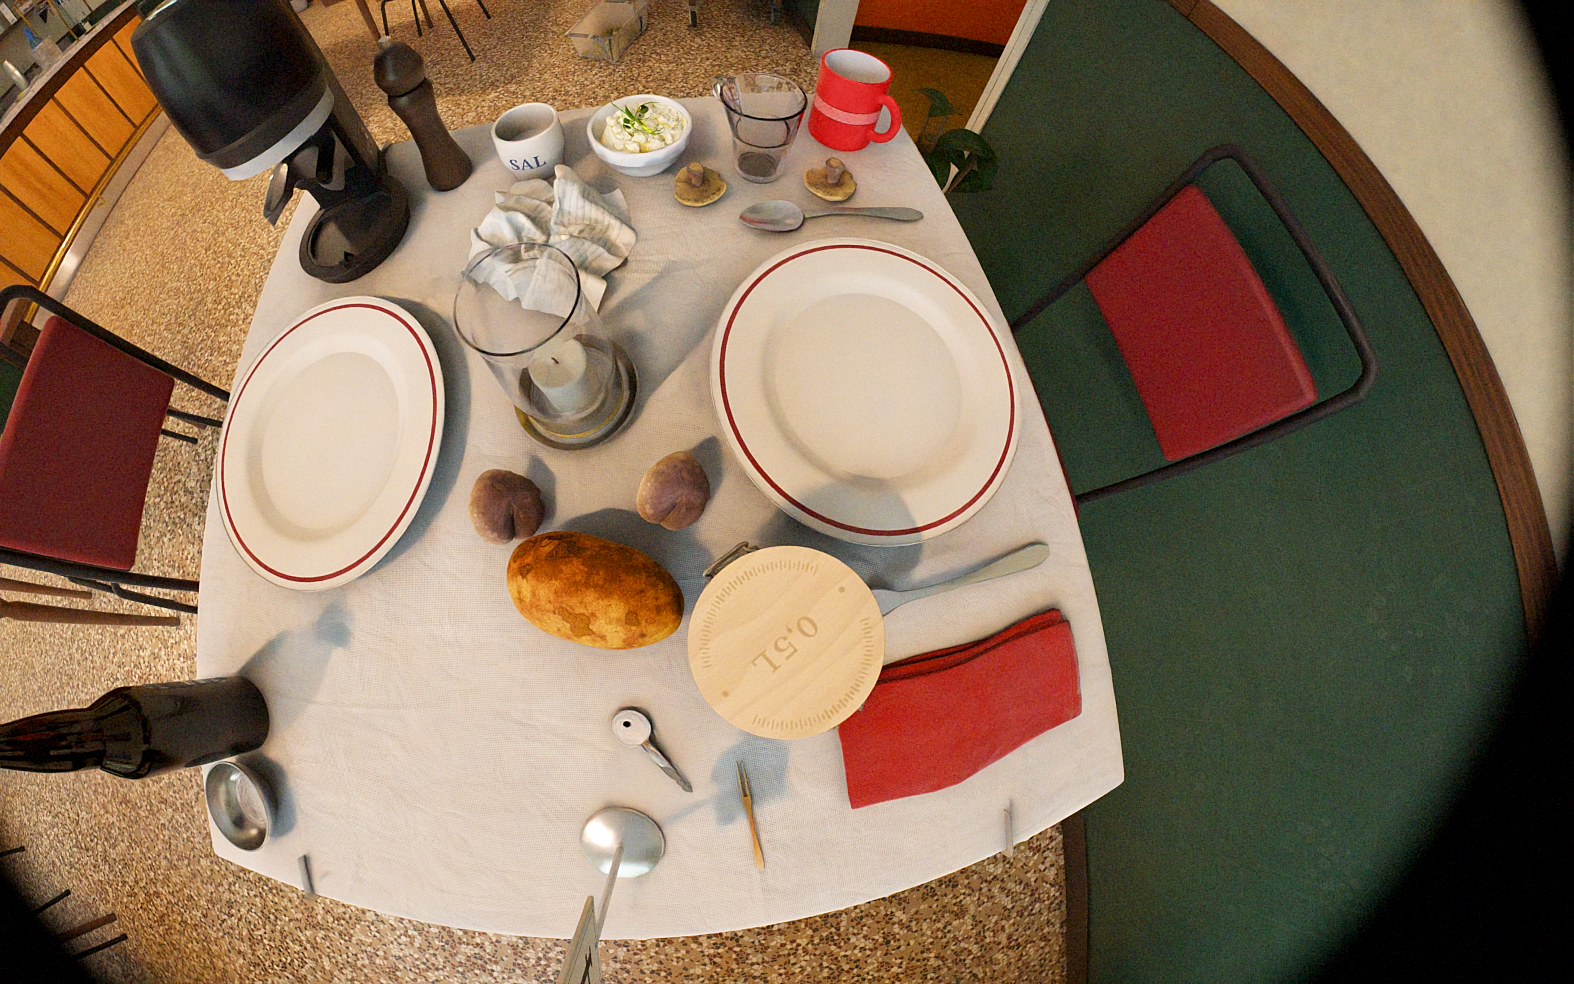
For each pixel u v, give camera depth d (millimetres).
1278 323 292
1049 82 721
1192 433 401
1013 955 449
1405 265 180
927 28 1980
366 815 194
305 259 391
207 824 481
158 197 1588
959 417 348
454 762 226
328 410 334
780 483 311
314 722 222
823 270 396
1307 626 272
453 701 248
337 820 187
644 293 404
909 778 221
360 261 390
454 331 383
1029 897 535
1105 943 345
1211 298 372
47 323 253
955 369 368
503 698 253
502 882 185
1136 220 479
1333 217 266
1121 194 619
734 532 315
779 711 176
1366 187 213
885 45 2048
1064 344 818
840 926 558
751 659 190
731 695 182
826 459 332
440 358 370
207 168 1662
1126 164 594
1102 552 705
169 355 1146
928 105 1798
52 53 910
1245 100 351
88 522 274
